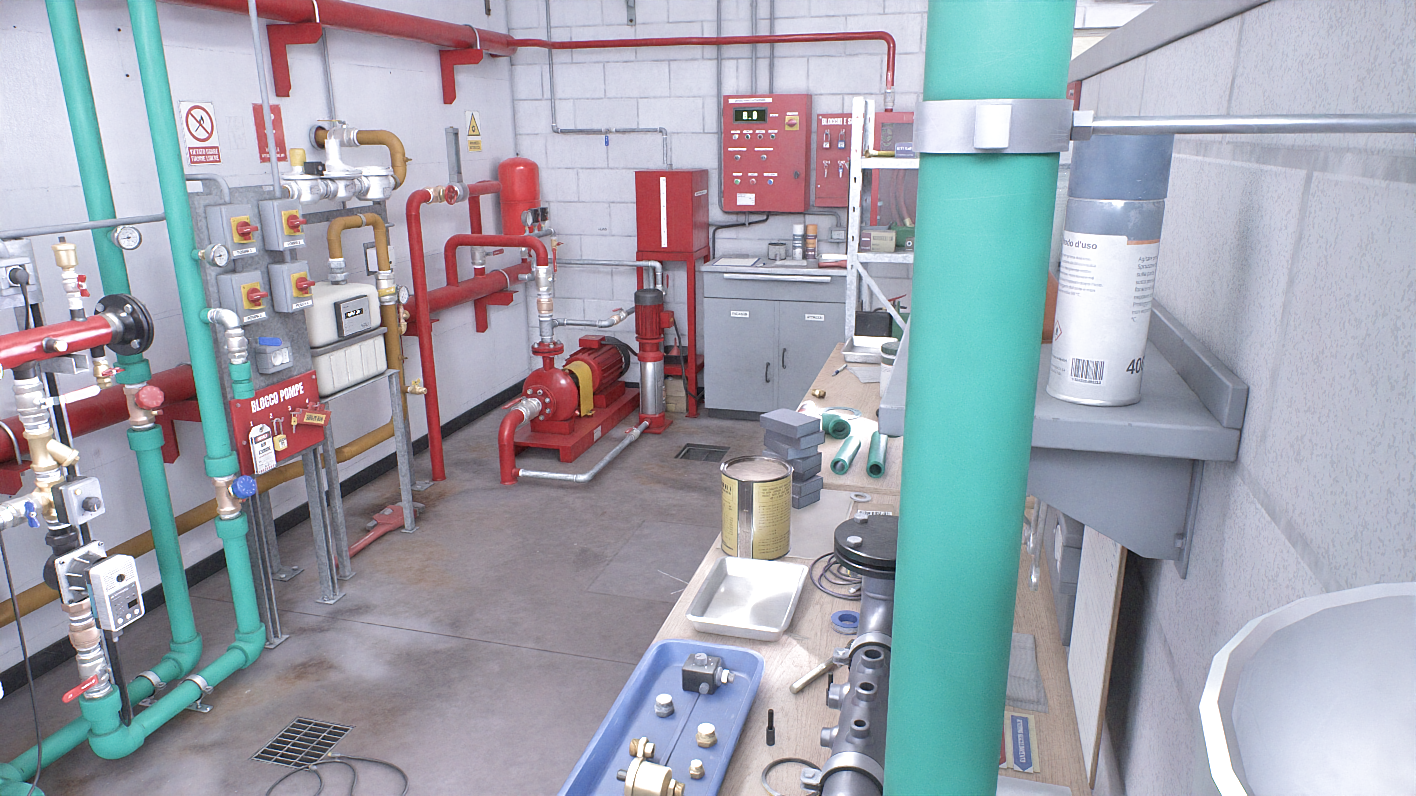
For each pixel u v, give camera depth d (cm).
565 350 587.0
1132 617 90.3
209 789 234.1
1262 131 38.9
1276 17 59.7
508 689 274.7
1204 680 64.9
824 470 204.7
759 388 513.9
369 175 355.6
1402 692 12.3
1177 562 73.1
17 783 220.3
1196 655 67.4
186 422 331.5
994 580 45.4
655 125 530.3
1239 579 59.0
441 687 276.1
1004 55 38.2
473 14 500.0
